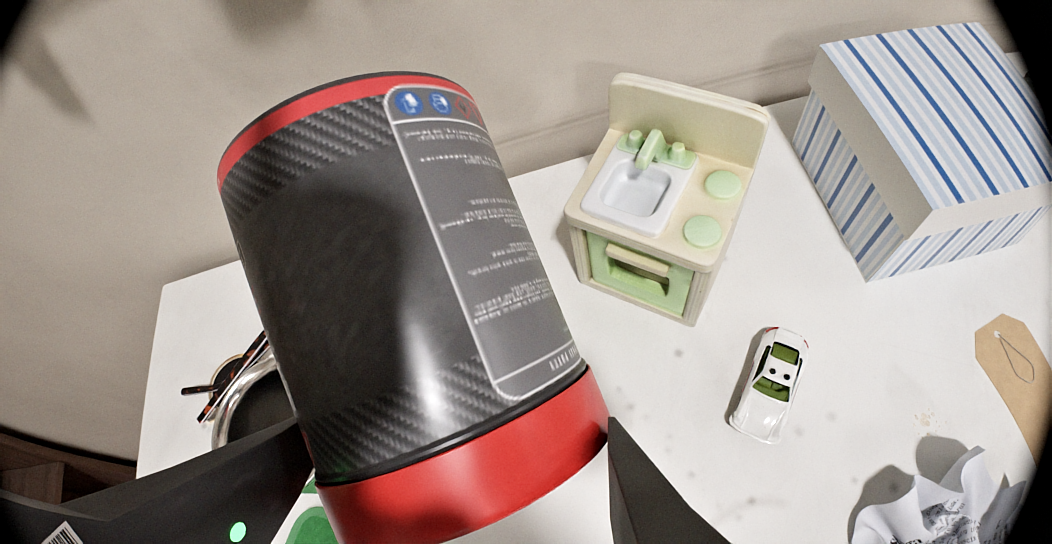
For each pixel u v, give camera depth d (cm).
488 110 35.5
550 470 9.4
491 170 11.5
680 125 24.8
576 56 32.8
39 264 39.0
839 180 30.4
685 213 24.4
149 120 30.0
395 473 9.0
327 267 9.5
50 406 65.2
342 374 9.4
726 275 32.2
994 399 24.9
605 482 28.1
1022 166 21.7
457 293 9.7
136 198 35.5
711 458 27.4
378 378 9.3
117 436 80.9
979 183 21.9
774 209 33.6
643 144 24.4
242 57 28.0
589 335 32.4
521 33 30.5
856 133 26.9
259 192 9.9
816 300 30.1
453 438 9.1
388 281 9.4
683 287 27.3
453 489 8.9
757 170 35.4
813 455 26.2
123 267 42.1
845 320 29.2
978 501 22.2
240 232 10.6
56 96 26.5
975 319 27.2
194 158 33.6
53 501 73.8
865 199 28.0
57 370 56.2
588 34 31.4
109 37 24.6
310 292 9.6
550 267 35.3
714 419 28.4
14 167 29.7
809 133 32.7
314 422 10.0
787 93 39.2
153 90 28.3
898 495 24.2
